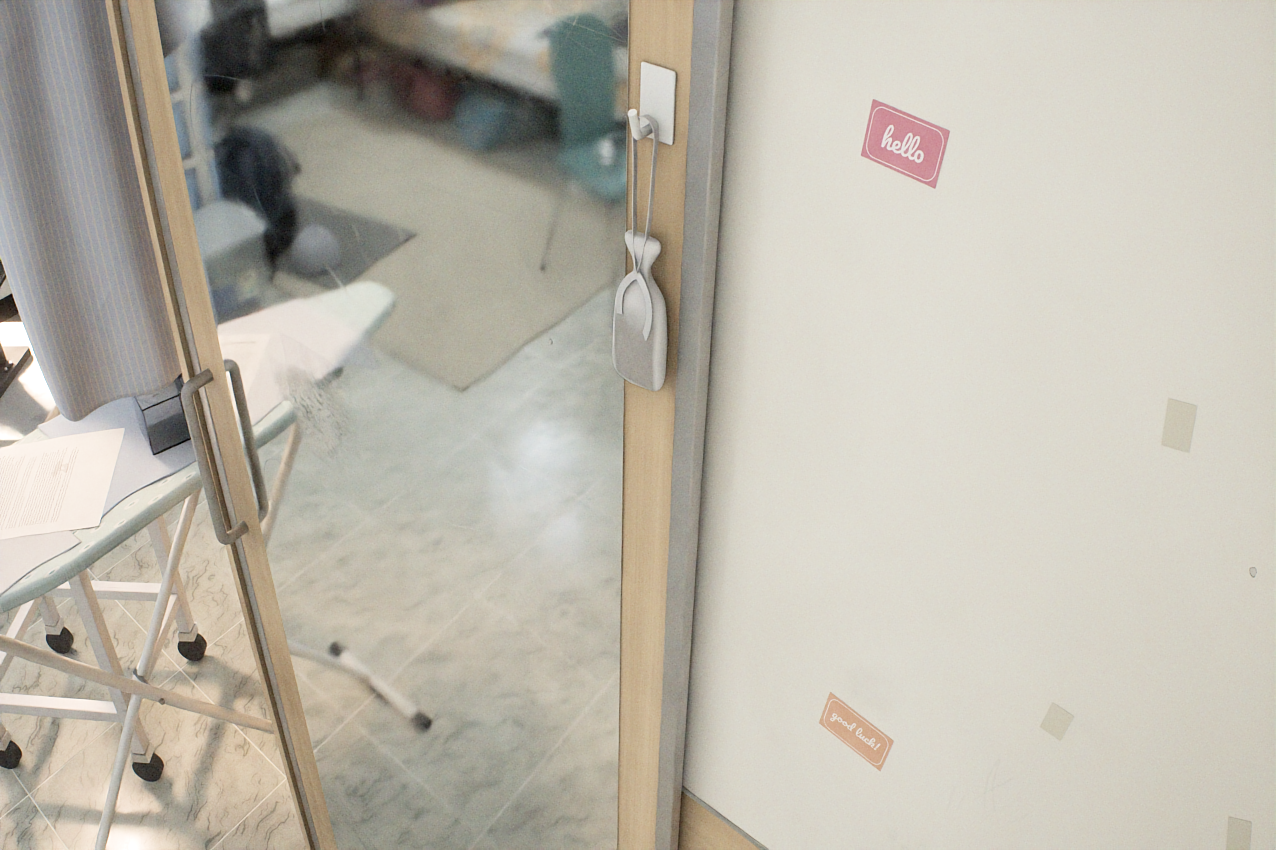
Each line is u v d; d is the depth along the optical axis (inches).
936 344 23.74
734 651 33.17
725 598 32.37
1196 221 18.89
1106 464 22.21
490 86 28.29
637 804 39.34
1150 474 21.61
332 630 51.59
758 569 30.82
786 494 28.79
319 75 33.16
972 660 26.93
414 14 29.06
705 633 33.76
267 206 38.66
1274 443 19.51
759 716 33.72
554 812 44.00
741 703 34.06
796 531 29.13
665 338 27.30
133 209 51.23
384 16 29.92
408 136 31.49
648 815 39.15
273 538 51.65
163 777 83.80
